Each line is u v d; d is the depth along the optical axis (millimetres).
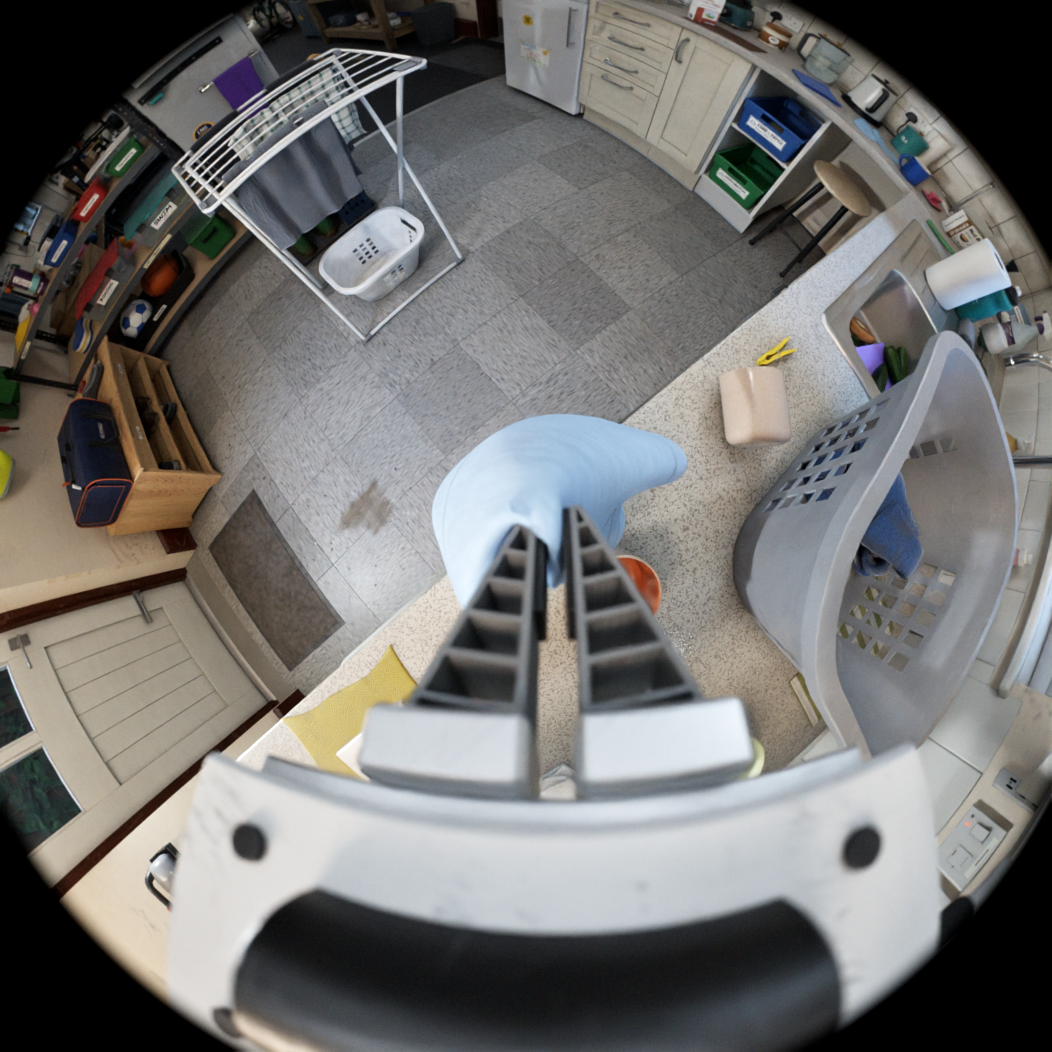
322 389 1296
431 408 1299
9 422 400
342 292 1064
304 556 1350
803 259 1202
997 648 213
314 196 567
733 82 467
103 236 750
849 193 613
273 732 447
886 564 338
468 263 1249
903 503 295
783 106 549
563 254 1240
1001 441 164
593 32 523
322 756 446
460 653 62
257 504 1330
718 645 425
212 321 1268
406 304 1254
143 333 1070
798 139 529
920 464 307
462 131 1171
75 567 664
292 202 539
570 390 1288
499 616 68
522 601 78
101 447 712
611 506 158
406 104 1140
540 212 1222
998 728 143
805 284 381
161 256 909
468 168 1199
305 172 485
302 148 413
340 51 309
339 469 1321
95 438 692
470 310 1266
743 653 425
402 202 1042
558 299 1258
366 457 1316
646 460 179
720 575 418
